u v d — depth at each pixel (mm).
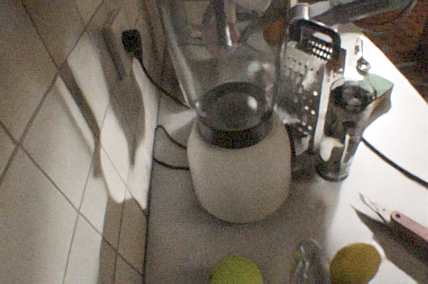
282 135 388
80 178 283
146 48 642
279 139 380
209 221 465
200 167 394
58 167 246
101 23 386
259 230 442
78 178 279
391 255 381
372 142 526
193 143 401
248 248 425
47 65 245
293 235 428
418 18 2646
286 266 398
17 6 205
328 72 417
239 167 366
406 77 2013
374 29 2559
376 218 423
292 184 491
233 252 424
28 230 193
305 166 512
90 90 332
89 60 337
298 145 425
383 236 402
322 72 413
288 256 407
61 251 229
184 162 558
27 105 212
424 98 1834
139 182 473
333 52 402
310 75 436
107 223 330
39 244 203
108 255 317
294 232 431
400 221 390
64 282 224
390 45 2338
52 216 226
